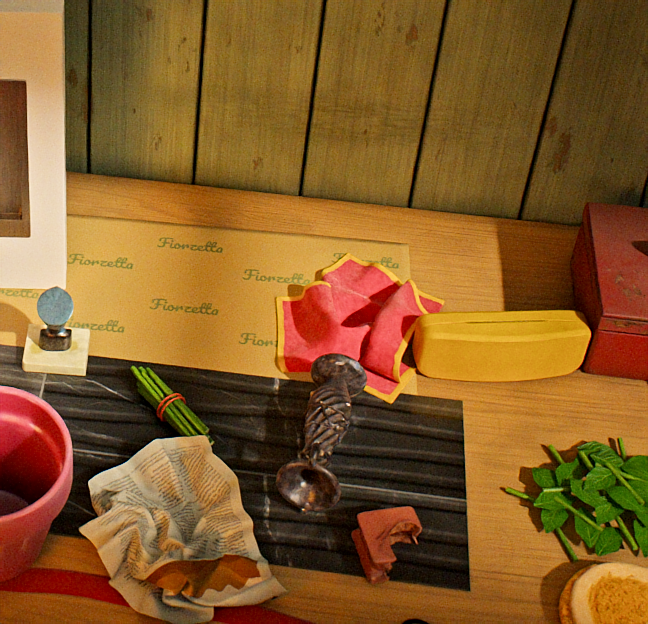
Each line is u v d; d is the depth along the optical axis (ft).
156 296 5.254
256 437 4.784
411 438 4.781
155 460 4.621
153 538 4.395
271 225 5.523
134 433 4.795
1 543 4.126
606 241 5.057
